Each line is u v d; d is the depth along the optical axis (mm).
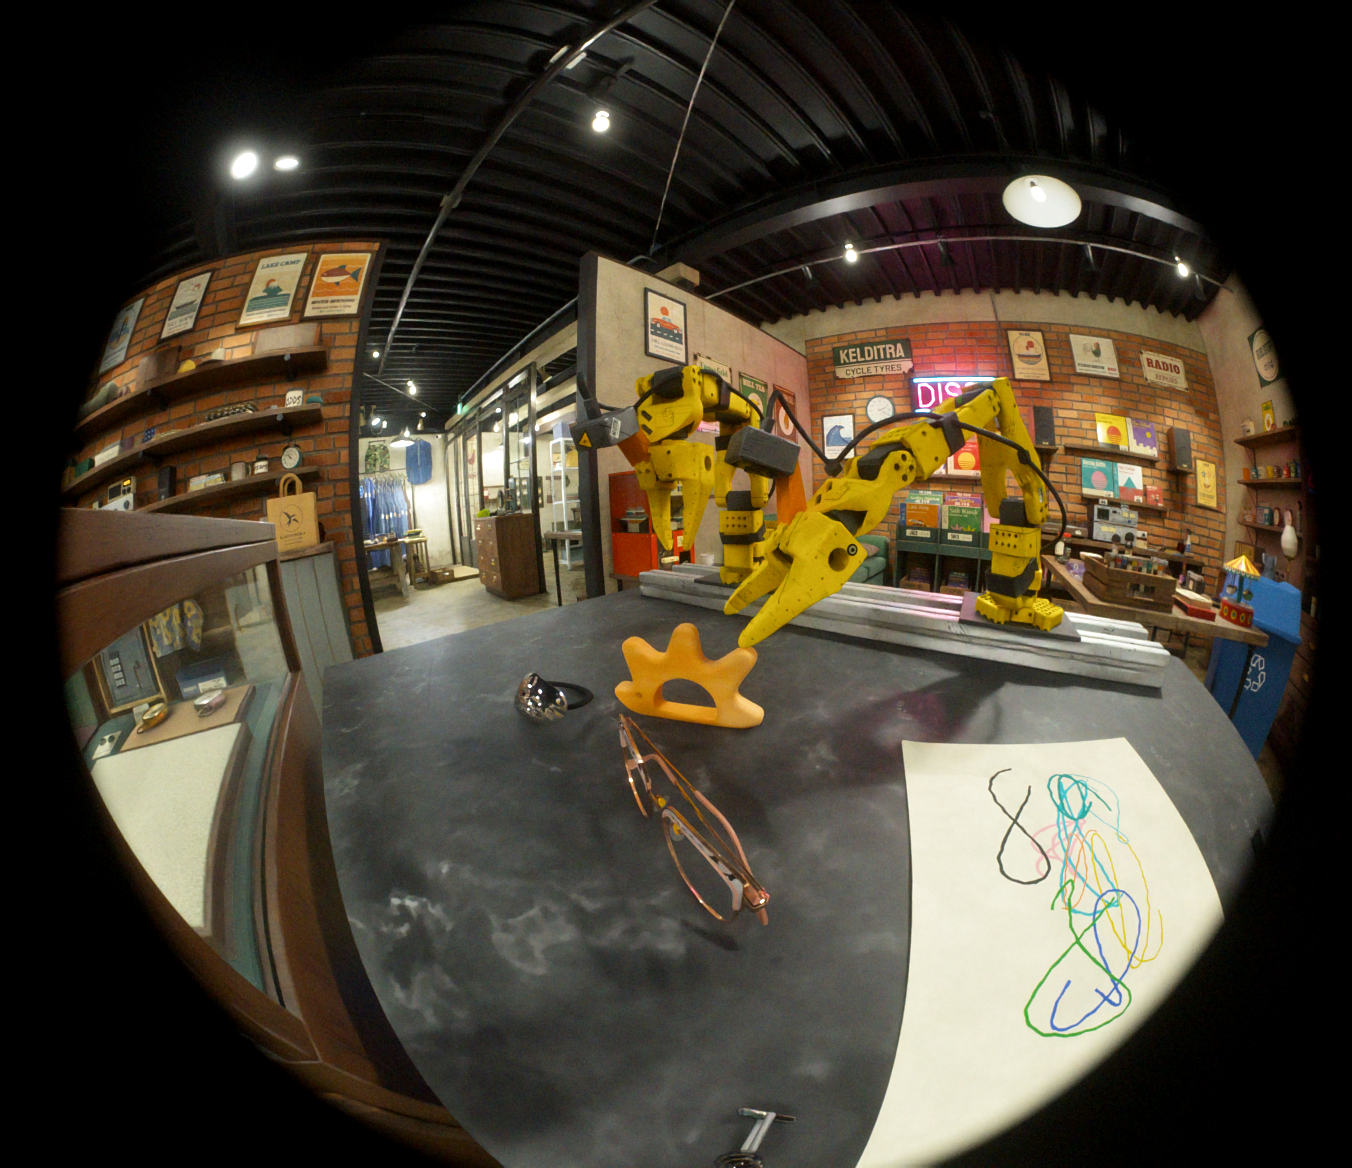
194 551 92
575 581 4694
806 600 237
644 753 253
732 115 893
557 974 94
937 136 686
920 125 641
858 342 3071
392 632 2807
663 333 2088
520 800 200
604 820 189
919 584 2844
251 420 805
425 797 188
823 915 121
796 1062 54
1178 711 142
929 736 239
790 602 238
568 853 163
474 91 435
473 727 275
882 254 2069
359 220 998
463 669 385
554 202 1546
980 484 2665
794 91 660
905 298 2614
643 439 339
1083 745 173
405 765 214
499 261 2093
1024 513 279
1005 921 84
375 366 3202
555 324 3293
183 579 75
